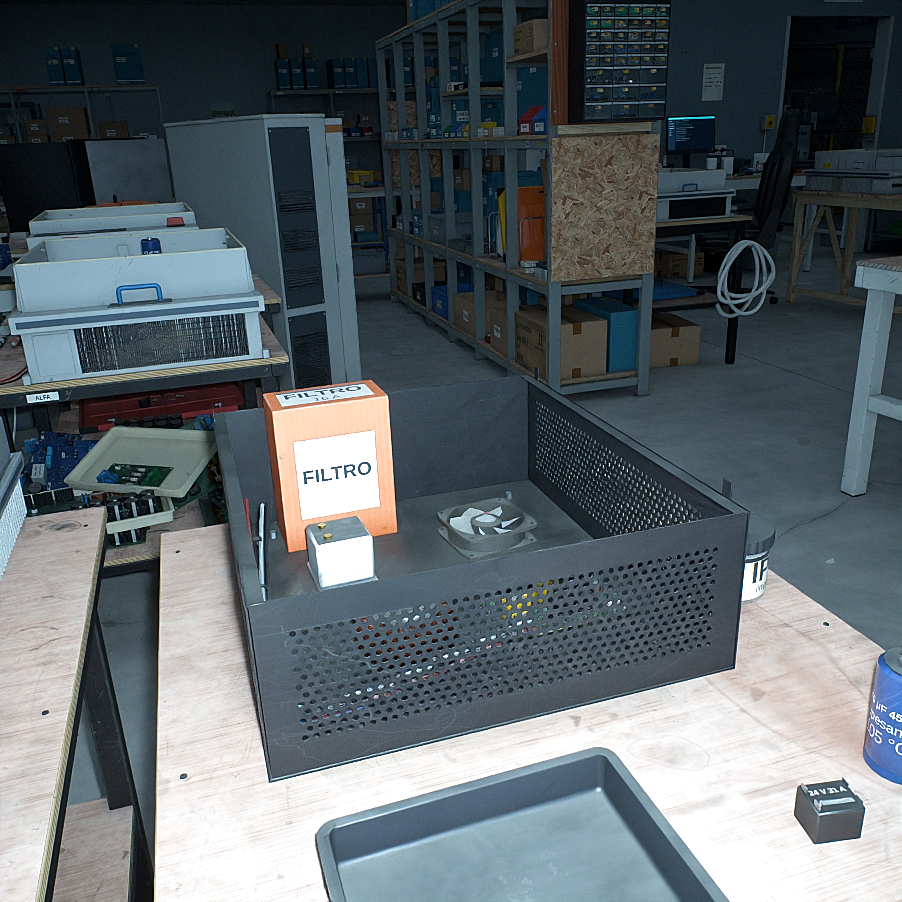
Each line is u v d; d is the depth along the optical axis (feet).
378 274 22.479
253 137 9.959
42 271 5.587
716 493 2.318
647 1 11.025
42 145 21.277
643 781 1.976
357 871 1.748
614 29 11.050
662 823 1.708
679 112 24.280
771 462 10.775
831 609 7.463
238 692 2.358
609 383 13.409
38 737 2.208
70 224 8.062
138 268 5.771
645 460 2.684
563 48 11.392
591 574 2.815
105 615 7.833
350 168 38.581
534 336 13.473
